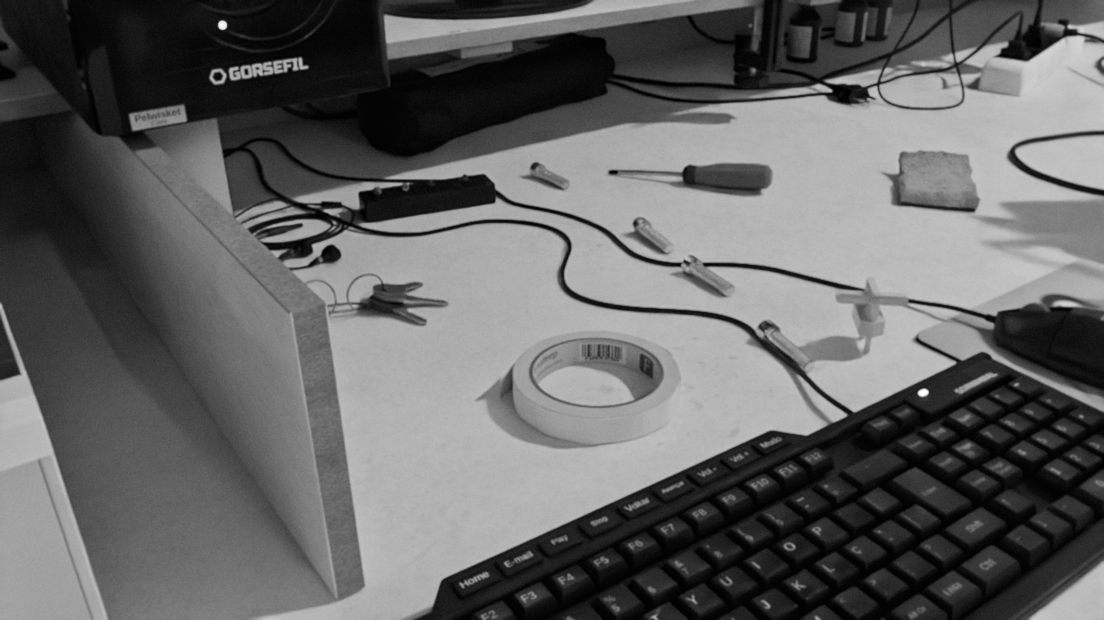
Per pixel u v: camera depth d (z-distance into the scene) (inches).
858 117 43.28
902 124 42.29
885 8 57.29
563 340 23.35
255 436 18.15
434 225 31.86
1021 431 19.50
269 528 18.21
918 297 26.92
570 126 42.07
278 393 15.66
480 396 22.40
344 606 16.39
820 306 26.44
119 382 23.00
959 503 17.46
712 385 22.78
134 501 18.93
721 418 21.52
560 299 26.90
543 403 20.84
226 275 16.42
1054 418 20.13
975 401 20.51
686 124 42.29
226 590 16.72
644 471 19.79
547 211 32.80
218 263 16.68
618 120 42.89
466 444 20.68
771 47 40.34
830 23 62.95
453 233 31.23
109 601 16.46
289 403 15.24
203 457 20.26
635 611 15.23
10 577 9.59
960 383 21.39
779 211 32.86
